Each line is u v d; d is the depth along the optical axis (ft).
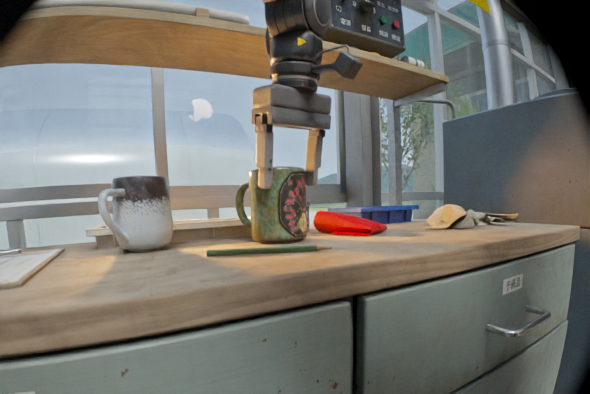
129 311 0.623
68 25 1.344
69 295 0.646
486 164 3.167
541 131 2.571
